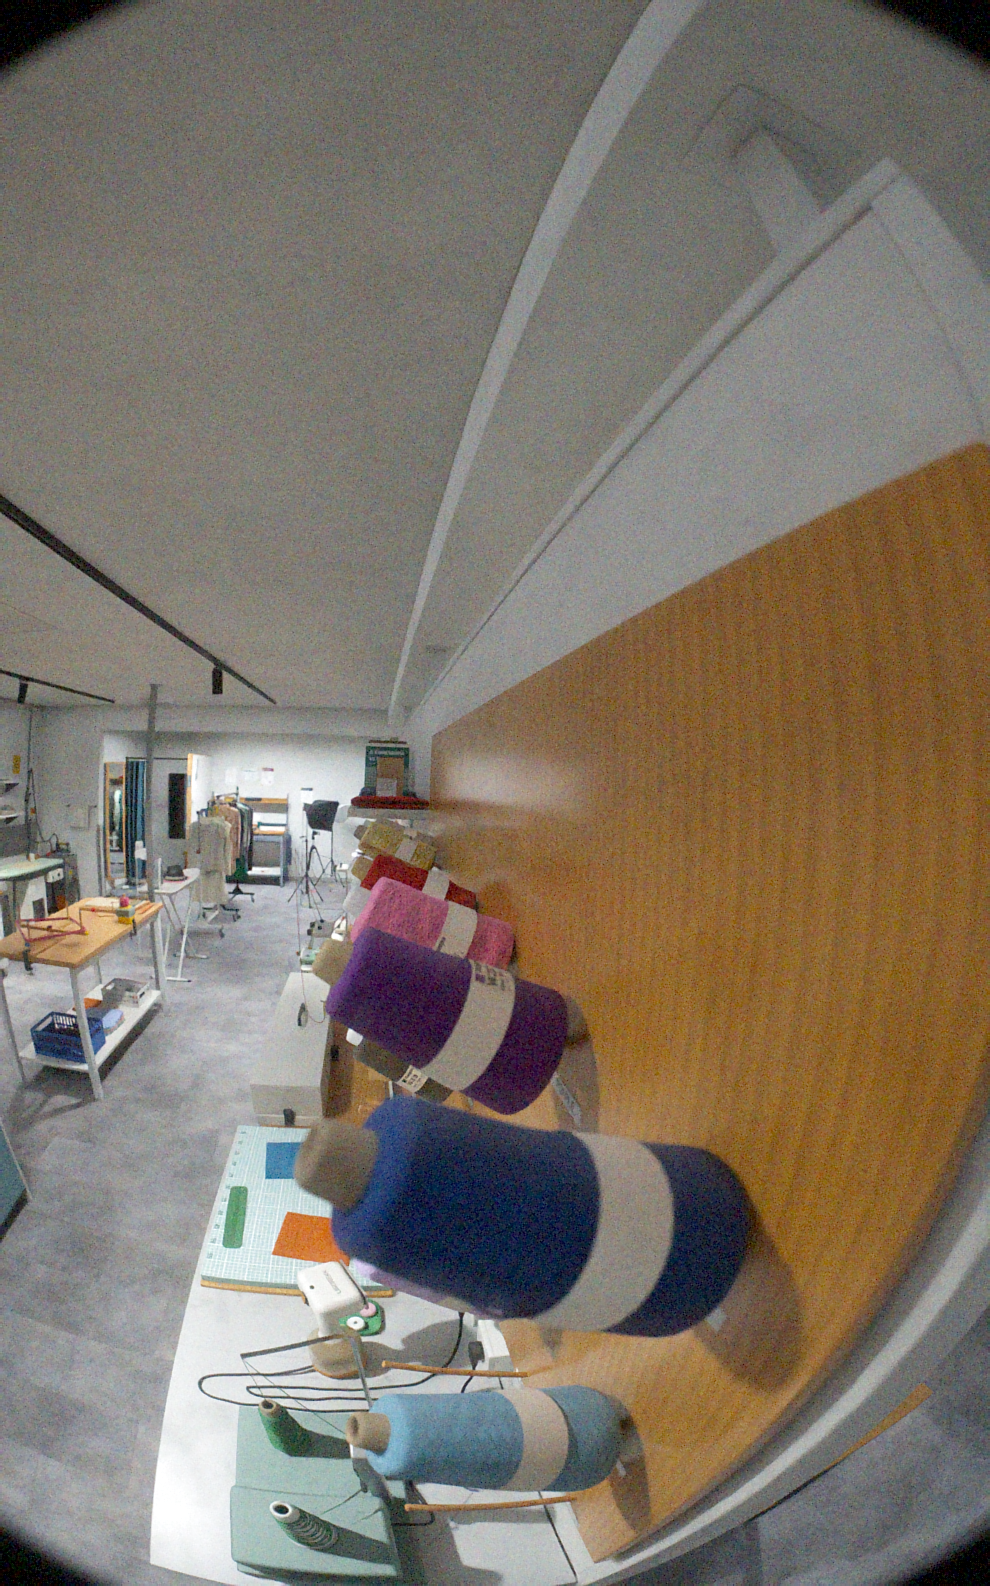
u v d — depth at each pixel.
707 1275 0.140
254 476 1.026
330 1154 0.142
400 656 3.047
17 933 2.457
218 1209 0.943
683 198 0.242
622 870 0.314
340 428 0.874
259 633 2.471
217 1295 0.705
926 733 0.121
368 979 0.312
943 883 0.114
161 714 5.237
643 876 0.289
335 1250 0.890
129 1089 2.506
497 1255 0.129
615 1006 0.311
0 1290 0.808
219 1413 0.411
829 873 0.158
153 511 1.115
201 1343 0.564
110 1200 1.590
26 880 4.050
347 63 0.138
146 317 0.472
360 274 0.483
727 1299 0.160
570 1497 0.206
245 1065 3.089
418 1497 0.316
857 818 0.147
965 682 0.107
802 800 0.173
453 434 0.913
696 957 0.233
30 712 4.595
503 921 0.571
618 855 0.320
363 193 0.339
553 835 0.439
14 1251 1.038
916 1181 0.099
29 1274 0.971
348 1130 0.153
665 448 0.312
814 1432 0.092
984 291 0.071
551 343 0.474
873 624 0.138
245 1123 2.470
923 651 0.120
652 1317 0.134
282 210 0.344
